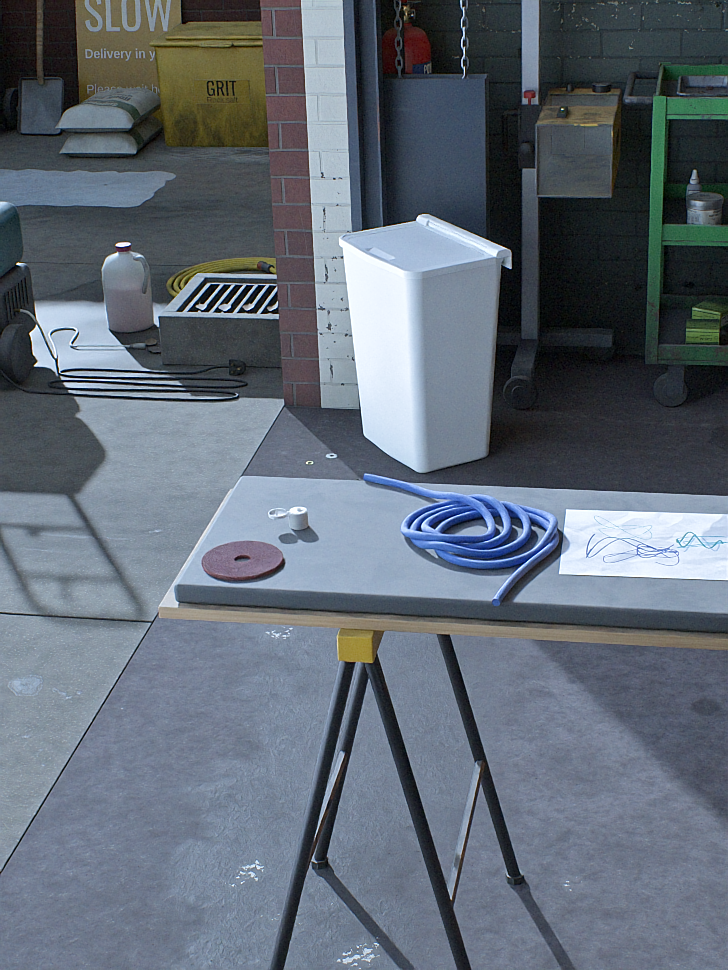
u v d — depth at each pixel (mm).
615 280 5249
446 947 2830
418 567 2425
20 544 4263
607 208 5163
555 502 2605
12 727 3492
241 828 3151
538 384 5133
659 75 4798
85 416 5025
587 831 3106
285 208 4795
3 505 4477
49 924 2919
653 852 3043
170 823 3172
